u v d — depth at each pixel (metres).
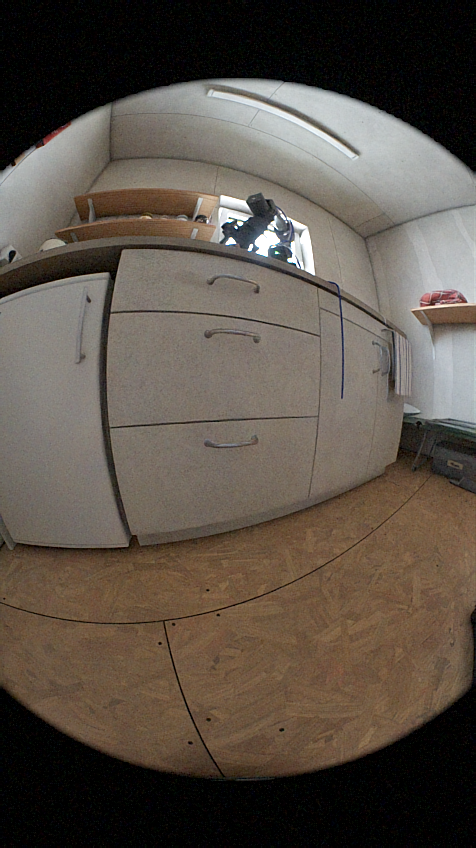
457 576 0.214
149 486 0.439
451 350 0.914
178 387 0.425
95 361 0.358
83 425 0.372
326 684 0.119
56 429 0.343
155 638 0.232
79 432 0.370
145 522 0.449
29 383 0.290
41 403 0.315
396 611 0.230
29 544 0.345
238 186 0.747
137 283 0.333
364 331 0.637
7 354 0.238
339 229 1.160
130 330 0.356
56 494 0.360
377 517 0.631
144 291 0.345
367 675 0.106
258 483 0.559
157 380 0.403
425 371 1.214
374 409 0.741
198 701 0.103
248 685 0.145
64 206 0.285
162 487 0.452
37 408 0.311
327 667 0.158
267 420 0.529
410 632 0.155
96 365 0.362
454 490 0.654
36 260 0.182
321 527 0.630
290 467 0.595
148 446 0.422
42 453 0.332
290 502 0.629
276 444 0.556
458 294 0.545
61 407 0.341
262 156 0.497
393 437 0.882
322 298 0.529
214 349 0.438
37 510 0.334
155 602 0.329
